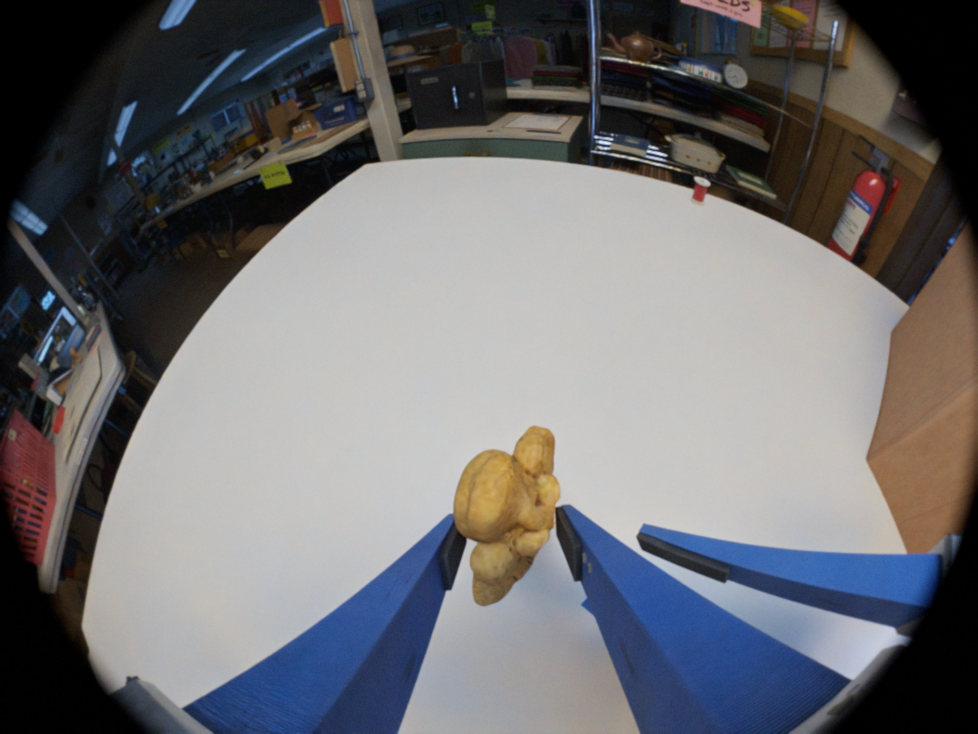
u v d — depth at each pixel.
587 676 0.127
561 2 2.947
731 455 0.198
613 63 0.885
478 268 0.346
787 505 0.161
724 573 0.053
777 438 0.196
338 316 0.329
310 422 0.256
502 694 0.126
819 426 0.189
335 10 0.567
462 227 0.401
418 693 0.127
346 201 0.520
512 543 0.073
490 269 0.343
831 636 0.070
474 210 0.426
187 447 0.249
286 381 0.286
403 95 1.429
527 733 0.103
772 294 0.289
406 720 0.111
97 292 1.645
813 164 0.548
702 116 0.939
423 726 0.109
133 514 0.192
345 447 0.240
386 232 0.420
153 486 0.218
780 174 0.820
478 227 0.397
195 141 3.438
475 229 0.395
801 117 0.515
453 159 0.575
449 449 0.232
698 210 0.402
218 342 0.341
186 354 0.342
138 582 0.138
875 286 0.285
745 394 0.225
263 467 0.233
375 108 1.019
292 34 2.832
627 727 0.093
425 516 0.205
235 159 1.594
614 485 0.203
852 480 0.146
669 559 0.071
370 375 0.278
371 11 0.631
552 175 0.483
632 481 0.203
